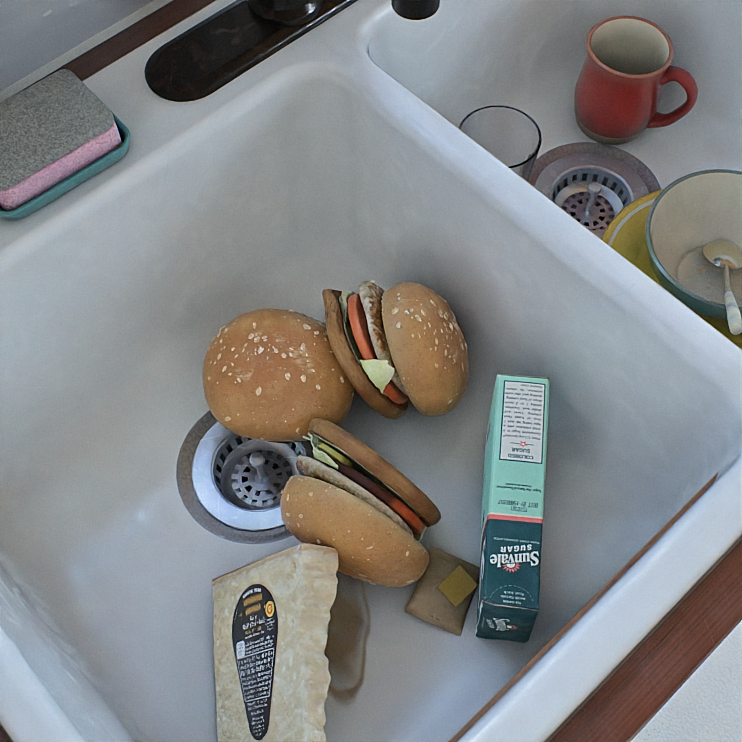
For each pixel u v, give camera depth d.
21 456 0.806
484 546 0.690
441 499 0.801
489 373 0.836
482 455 0.820
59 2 0.742
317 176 0.849
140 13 0.800
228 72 0.748
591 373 0.733
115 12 0.785
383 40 0.810
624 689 0.544
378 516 0.674
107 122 0.683
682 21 0.946
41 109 0.689
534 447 0.716
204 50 0.756
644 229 0.916
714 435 0.659
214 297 0.863
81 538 0.788
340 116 0.789
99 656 0.733
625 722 0.535
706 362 0.634
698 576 0.566
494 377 0.834
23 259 0.688
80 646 0.728
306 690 0.635
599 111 0.940
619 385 0.715
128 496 0.805
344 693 0.728
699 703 1.411
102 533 0.790
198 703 0.726
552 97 1.009
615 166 0.970
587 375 0.738
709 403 0.649
